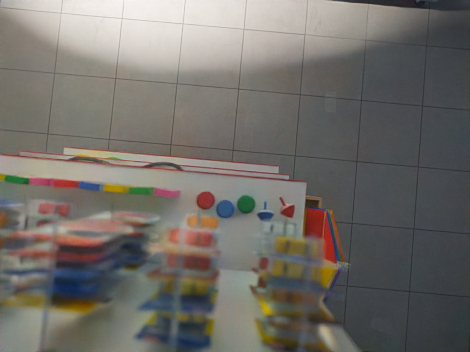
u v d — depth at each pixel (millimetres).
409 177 1810
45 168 1008
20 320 553
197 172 1004
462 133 1819
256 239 1002
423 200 1806
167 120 1818
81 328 543
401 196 1806
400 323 1782
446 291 1789
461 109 1824
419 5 1799
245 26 1838
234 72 1828
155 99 1822
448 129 1820
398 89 1827
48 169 1008
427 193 1807
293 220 1004
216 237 1002
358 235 1798
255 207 1005
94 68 1828
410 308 1785
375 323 1782
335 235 1368
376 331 1780
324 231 1403
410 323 1782
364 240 1797
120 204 1005
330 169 1811
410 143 1816
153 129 1817
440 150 1815
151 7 1841
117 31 1835
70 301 477
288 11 1841
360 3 1844
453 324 1782
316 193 1806
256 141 1815
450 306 1786
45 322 449
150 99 1822
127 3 1841
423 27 1839
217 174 1005
